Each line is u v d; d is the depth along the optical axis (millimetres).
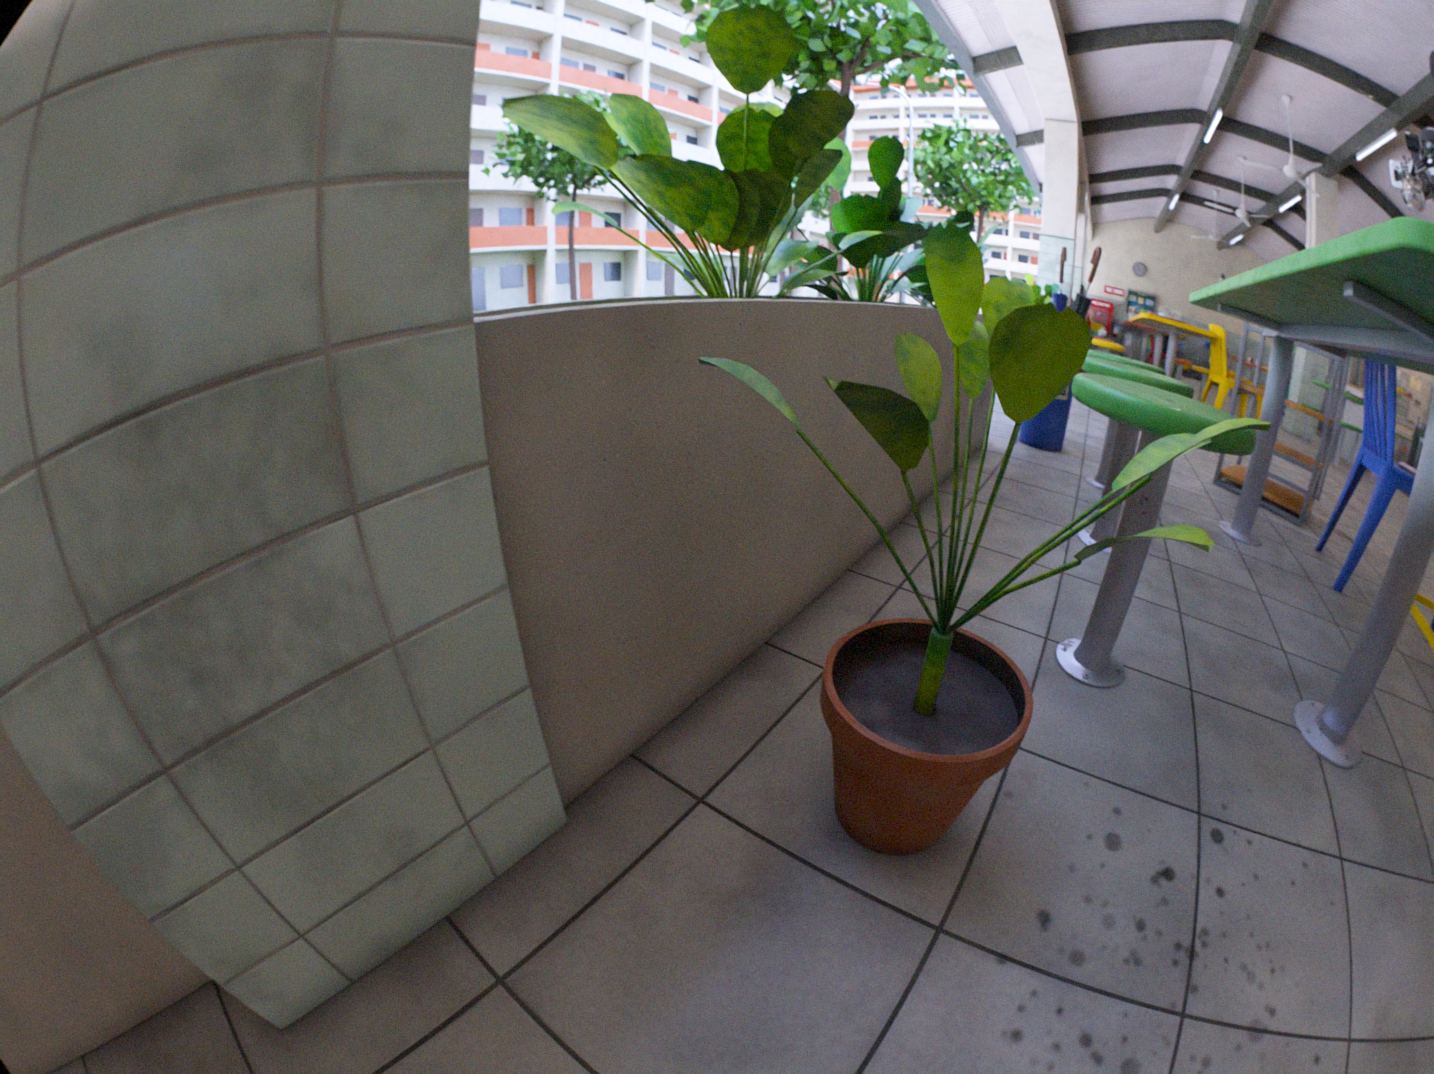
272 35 125
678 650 669
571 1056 319
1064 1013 330
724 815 573
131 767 166
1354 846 349
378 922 349
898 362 447
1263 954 297
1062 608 962
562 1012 355
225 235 167
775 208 718
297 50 144
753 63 544
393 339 280
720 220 705
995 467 1758
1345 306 488
